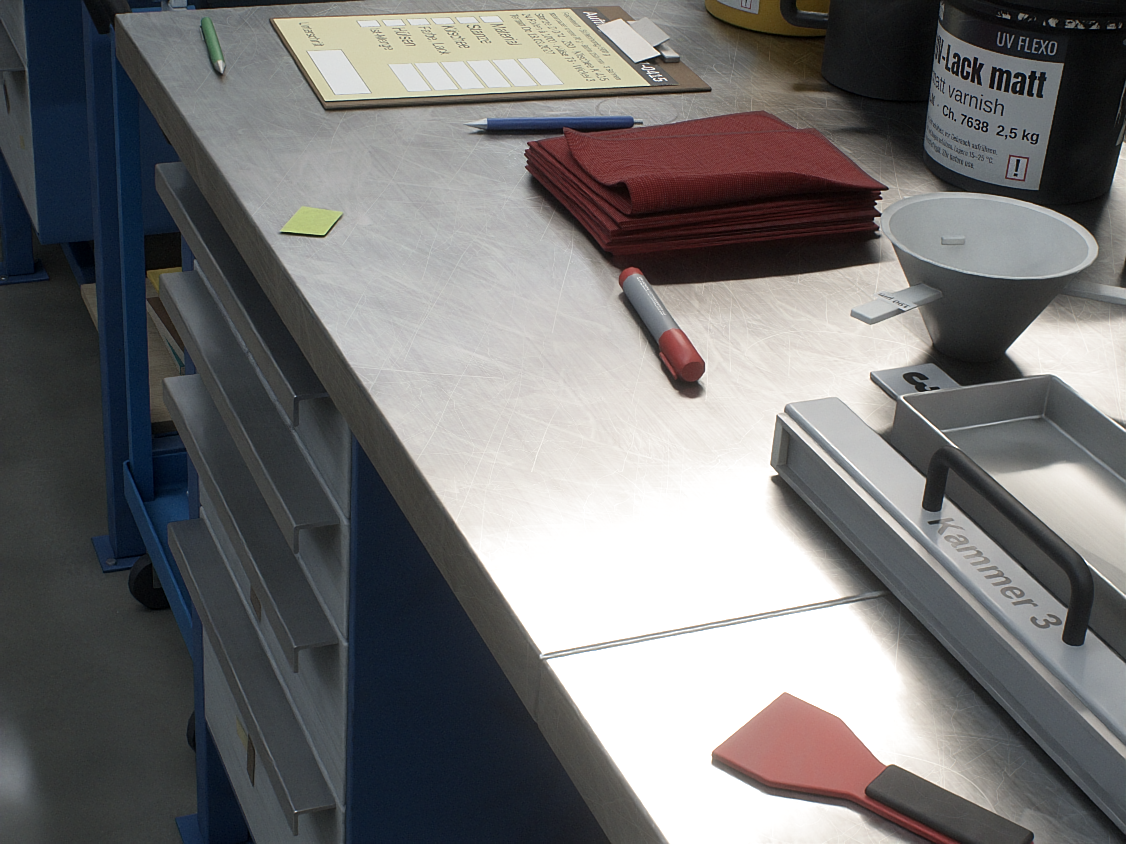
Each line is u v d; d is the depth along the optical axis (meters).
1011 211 1.258
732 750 0.865
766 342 1.234
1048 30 1.401
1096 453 1.121
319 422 1.428
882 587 0.995
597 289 1.287
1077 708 0.854
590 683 0.908
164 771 2.233
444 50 1.682
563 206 1.406
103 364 2.477
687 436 1.120
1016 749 0.885
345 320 1.223
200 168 1.478
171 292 1.717
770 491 1.072
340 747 1.495
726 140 1.444
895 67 1.638
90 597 2.525
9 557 2.593
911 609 0.969
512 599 0.964
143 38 1.672
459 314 1.241
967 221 1.263
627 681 0.911
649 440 1.114
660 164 1.392
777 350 1.225
